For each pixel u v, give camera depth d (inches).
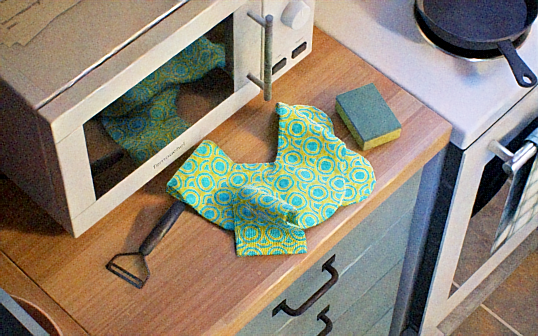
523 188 84.21
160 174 70.29
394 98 73.65
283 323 74.31
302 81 74.31
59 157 60.89
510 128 77.89
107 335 64.42
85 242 67.65
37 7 62.48
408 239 85.53
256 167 70.13
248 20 66.69
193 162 69.39
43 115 58.86
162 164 69.29
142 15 62.47
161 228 67.22
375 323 89.84
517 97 75.54
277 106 72.05
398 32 77.21
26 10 62.35
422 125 72.52
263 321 71.43
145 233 68.02
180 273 66.60
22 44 61.11
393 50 76.36
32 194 67.83
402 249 83.53
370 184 69.80
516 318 105.93
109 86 60.36
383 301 87.79
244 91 71.37
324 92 73.85
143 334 64.48
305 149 70.47
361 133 70.70
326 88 74.02
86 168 63.41
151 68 62.26
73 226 66.07
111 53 61.09
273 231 67.84
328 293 77.30
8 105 61.49
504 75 75.33
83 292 65.86
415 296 91.27
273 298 67.46
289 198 68.79
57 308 65.29
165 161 69.34
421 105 73.37
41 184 65.49
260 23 65.67
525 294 107.29
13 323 14.25
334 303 79.48
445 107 73.86
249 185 68.82
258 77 71.62
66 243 67.59
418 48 76.48
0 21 61.91
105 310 65.26
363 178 70.00
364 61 75.38
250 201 67.38
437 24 76.69
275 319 72.78
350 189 69.59
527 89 76.10
